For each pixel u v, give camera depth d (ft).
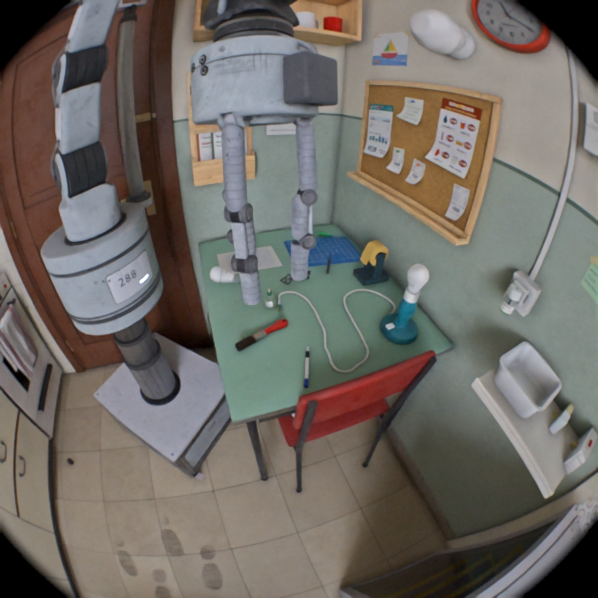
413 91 2.194
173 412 3.399
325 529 3.075
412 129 2.437
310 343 2.620
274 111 0.504
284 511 3.296
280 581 2.399
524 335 1.783
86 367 4.854
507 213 1.743
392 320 2.750
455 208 2.237
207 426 3.531
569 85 0.631
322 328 2.753
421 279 2.255
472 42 1.222
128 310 2.229
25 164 2.263
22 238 2.856
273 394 2.185
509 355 1.610
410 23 1.305
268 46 0.412
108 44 1.803
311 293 3.192
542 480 0.993
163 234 3.936
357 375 2.347
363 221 3.885
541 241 1.492
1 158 1.894
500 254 1.914
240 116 0.506
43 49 1.142
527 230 1.597
